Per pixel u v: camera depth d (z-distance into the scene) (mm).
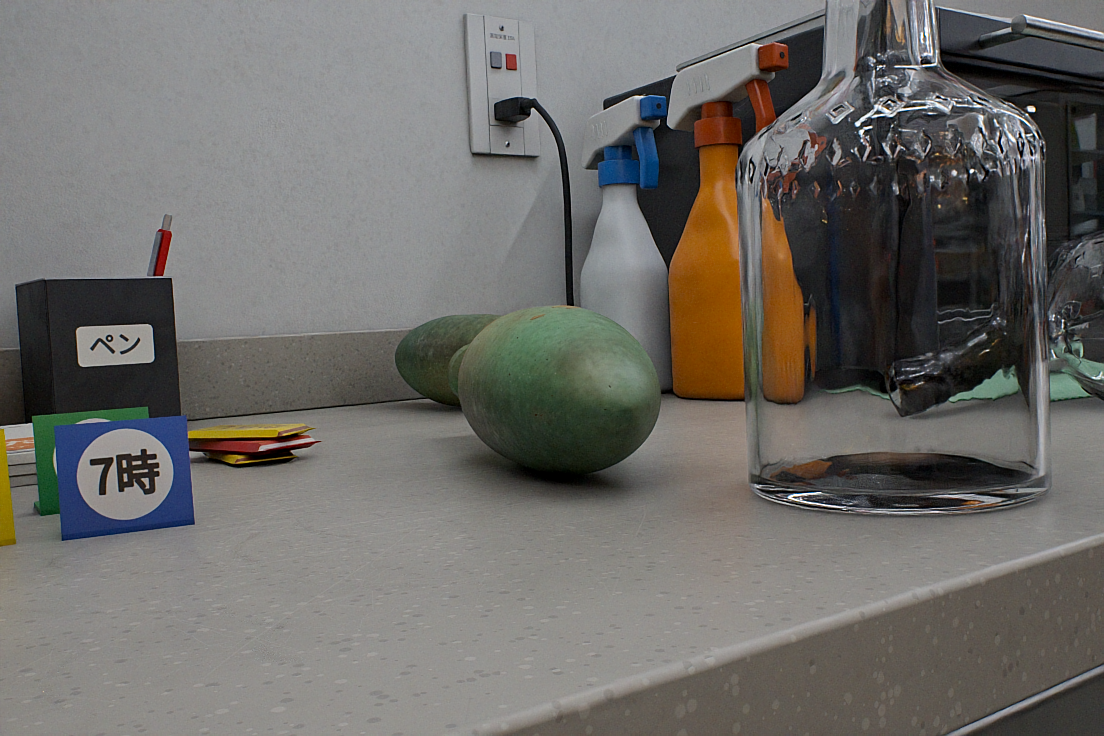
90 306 615
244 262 776
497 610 221
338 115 817
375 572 260
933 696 223
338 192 818
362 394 817
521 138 908
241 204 774
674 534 287
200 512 359
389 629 211
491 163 898
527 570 254
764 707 193
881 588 223
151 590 252
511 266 911
